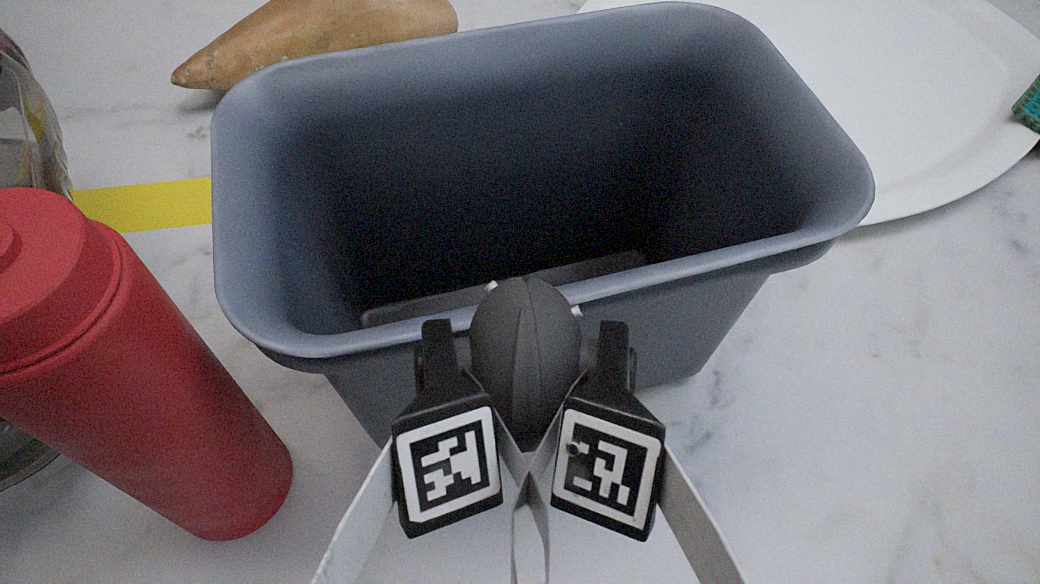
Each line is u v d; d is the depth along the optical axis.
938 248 0.380
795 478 0.302
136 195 0.397
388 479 0.114
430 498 0.117
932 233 0.386
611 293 0.190
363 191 0.287
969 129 0.429
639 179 0.329
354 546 0.101
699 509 0.102
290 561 0.280
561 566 0.280
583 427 0.118
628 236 0.362
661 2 0.272
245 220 0.212
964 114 0.437
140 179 0.405
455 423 0.117
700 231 0.303
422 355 0.143
